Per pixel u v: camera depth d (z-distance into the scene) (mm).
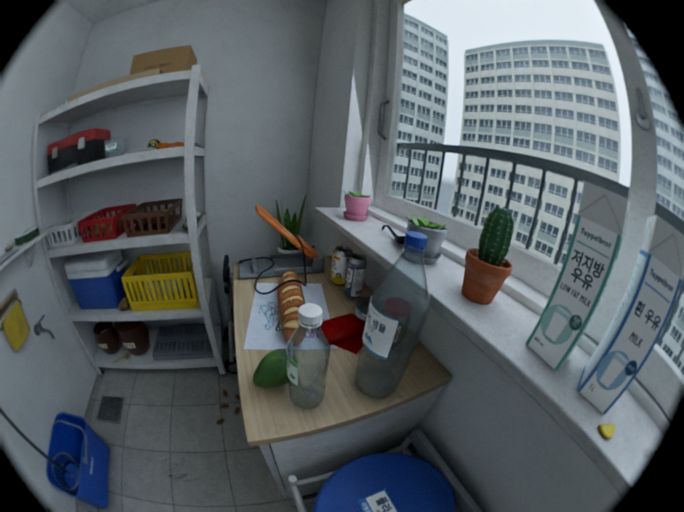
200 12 652
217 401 1072
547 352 206
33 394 264
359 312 610
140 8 436
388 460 390
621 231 107
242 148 1146
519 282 392
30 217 435
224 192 1211
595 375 125
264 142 1175
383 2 560
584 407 119
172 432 809
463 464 356
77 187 794
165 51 572
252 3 732
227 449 821
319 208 903
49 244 586
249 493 632
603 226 132
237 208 1276
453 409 424
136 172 956
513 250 413
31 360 338
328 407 368
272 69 997
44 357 448
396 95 728
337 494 314
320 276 826
